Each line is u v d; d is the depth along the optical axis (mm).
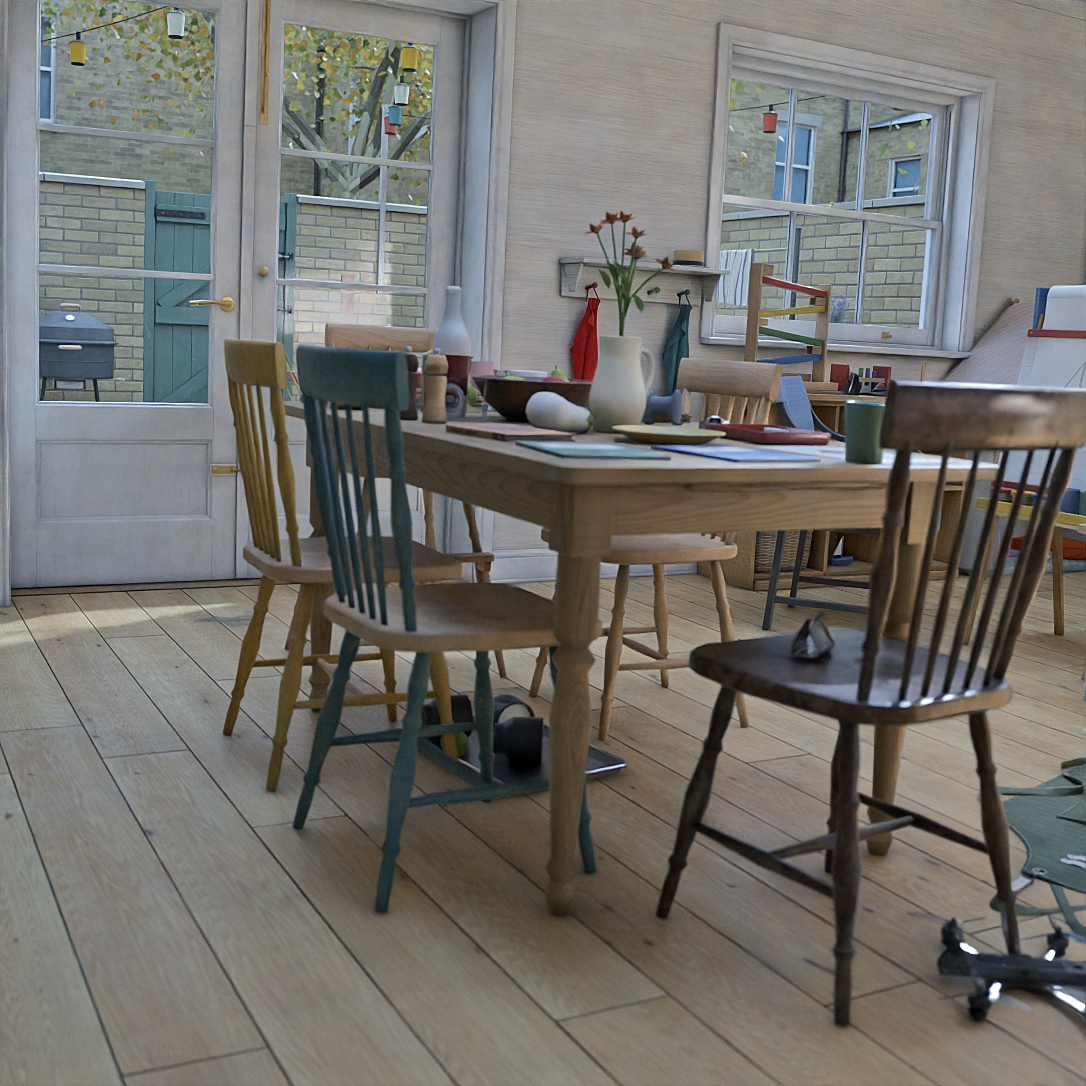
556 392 2745
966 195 5868
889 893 2278
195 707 3184
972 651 1897
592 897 2208
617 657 3074
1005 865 2013
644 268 4964
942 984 1948
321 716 2395
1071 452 1895
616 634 3076
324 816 2514
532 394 2744
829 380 5624
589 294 4987
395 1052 1694
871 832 2091
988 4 5720
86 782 2625
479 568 3565
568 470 1874
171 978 1853
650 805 2666
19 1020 1713
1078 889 2319
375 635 2118
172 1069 1622
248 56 4484
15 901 2068
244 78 4501
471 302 4888
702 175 5161
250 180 4557
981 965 1933
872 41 5451
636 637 4192
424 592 2445
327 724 2391
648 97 4992
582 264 4807
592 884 2261
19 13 4132
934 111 5901
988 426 1735
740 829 2555
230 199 4547
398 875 2258
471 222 4869
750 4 5140
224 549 4736
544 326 4939
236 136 4521
